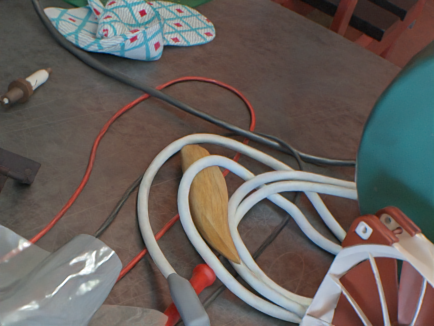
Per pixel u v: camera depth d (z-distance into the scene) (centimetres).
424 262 38.1
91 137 58.7
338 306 45.5
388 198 44.1
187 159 56.1
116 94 63.2
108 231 52.3
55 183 54.5
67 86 62.6
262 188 56.3
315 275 53.5
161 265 48.9
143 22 68.1
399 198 43.6
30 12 69.8
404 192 43.2
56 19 68.2
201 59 69.6
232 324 49.0
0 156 54.3
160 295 49.4
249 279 50.5
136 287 49.5
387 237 38.2
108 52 65.1
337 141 65.2
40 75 61.0
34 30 67.7
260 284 50.0
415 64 38.8
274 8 80.5
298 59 73.6
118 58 67.0
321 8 105.9
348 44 78.5
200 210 52.1
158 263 49.2
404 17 110.5
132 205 54.5
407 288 39.7
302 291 52.2
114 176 56.2
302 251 54.8
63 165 55.9
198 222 52.0
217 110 64.5
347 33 148.3
